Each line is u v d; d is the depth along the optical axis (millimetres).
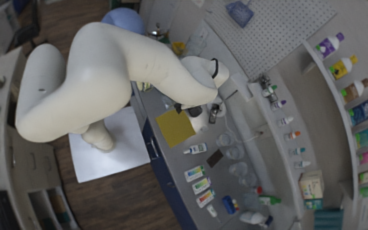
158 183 1416
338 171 341
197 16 941
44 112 94
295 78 508
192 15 984
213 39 889
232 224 656
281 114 588
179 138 761
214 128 884
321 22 277
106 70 114
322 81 386
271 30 512
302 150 438
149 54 189
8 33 742
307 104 484
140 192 1302
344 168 310
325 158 418
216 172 765
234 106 922
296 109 545
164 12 1471
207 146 811
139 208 1222
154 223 1202
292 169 474
